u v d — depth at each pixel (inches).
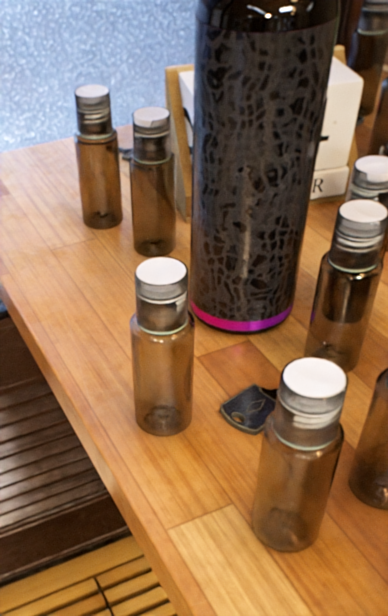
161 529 13.33
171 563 12.77
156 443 15.00
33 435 39.78
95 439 15.18
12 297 19.30
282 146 13.98
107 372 16.79
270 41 12.57
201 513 13.57
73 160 25.46
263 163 14.18
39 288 19.54
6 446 39.34
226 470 14.35
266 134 13.75
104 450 14.91
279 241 15.61
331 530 13.15
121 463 14.62
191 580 12.49
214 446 14.86
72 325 18.23
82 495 44.83
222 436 15.06
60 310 18.74
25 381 36.16
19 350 34.63
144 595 46.41
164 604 45.88
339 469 14.24
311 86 13.38
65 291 19.39
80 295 19.21
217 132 14.09
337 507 13.54
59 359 17.23
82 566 48.25
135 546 49.27
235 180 14.55
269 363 16.77
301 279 19.30
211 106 13.86
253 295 16.53
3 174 24.84
